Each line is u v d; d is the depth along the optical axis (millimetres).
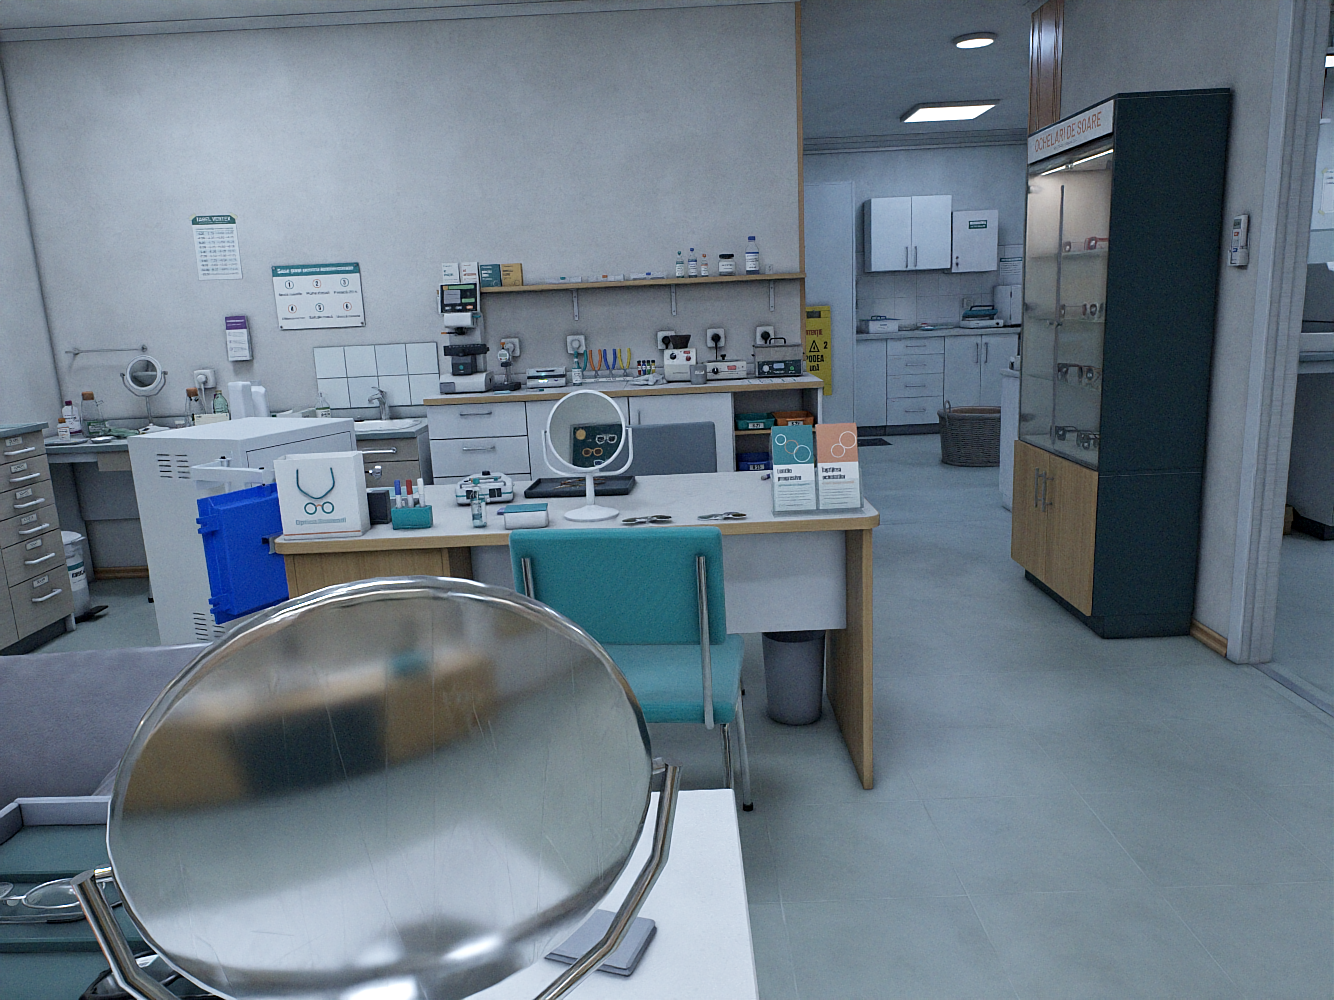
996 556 4598
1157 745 2668
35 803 800
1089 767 2565
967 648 3448
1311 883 2037
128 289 4648
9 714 1557
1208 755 2600
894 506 5758
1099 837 2241
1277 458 3053
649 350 4703
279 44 4414
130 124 4489
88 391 4555
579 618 1909
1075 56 4265
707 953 620
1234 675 3109
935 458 7311
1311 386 4650
